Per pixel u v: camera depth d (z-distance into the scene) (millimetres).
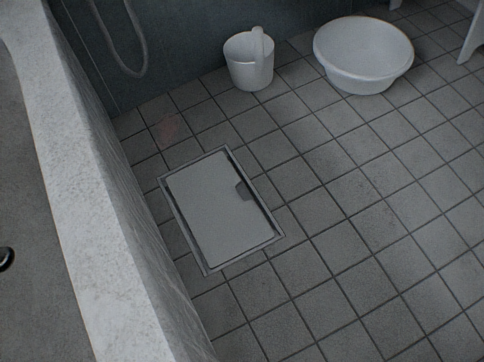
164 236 915
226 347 777
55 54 499
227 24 1009
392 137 914
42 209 935
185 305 631
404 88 973
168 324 312
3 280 868
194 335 547
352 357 719
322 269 808
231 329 792
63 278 838
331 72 964
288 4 1025
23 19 570
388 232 813
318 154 932
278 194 907
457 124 894
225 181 951
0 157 868
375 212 839
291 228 862
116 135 1002
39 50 513
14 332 803
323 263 814
